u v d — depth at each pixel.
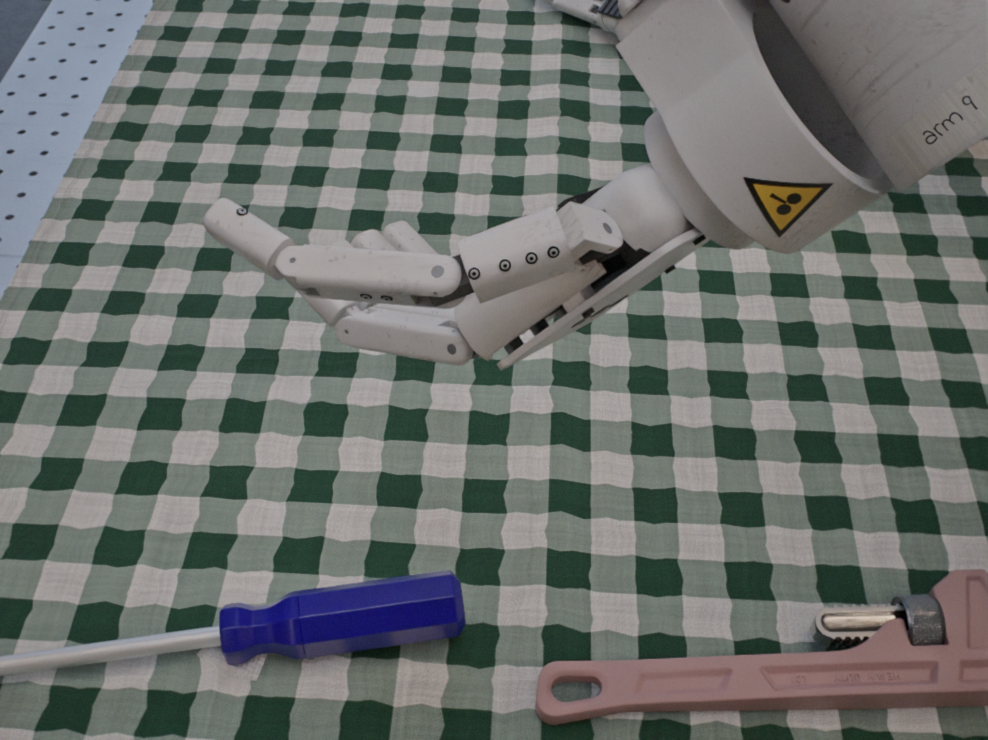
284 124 0.912
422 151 0.890
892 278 0.796
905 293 0.786
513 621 0.605
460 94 0.942
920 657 0.570
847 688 0.561
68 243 0.810
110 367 0.727
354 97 0.936
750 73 0.335
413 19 1.024
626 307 0.772
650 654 0.595
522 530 0.645
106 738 0.560
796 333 0.756
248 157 0.882
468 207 0.843
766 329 0.759
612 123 0.917
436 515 0.653
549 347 0.738
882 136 0.328
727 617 0.610
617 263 0.445
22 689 0.577
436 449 0.685
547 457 0.678
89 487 0.664
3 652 0.591
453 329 0.411
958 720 0.572
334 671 0.586
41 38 0.997
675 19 0.345
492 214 0.838
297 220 0.830
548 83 0.951
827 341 0.752
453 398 0.710
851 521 0.654
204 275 0.789
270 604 0.588
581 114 0.920
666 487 0.669
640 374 0.730
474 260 0.346
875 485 0.672
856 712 0.574
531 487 0.664
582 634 0.601
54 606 0.610
